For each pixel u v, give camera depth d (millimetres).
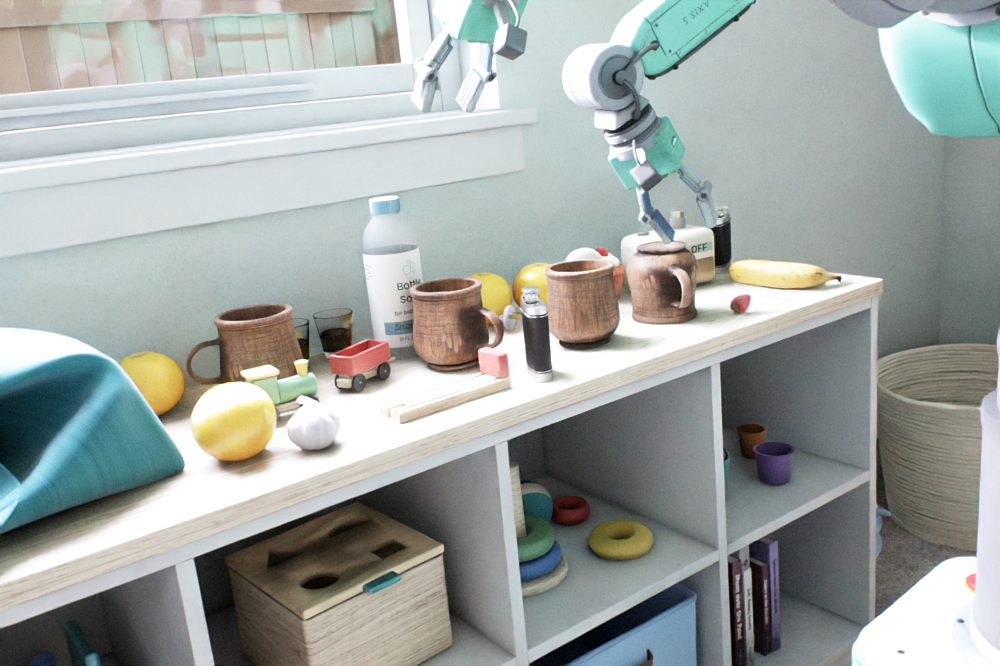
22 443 875
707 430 1215
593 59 1061
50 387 854
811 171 1856
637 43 1082
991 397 863
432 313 1103
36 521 824
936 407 1749
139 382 1027
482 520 1052
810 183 1860
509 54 923
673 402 1252
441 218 1362
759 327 1218
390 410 990
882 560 1823
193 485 868
